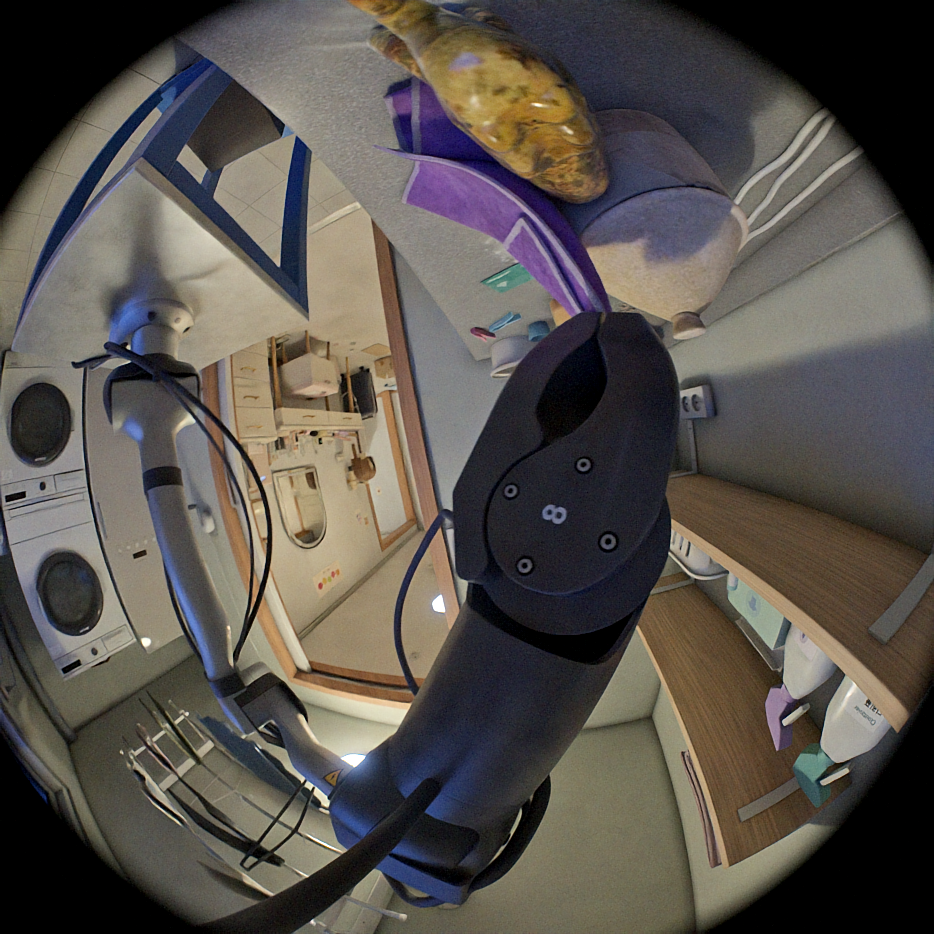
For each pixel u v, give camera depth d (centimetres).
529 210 10.0
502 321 48.0
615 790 49.9
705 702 26.3
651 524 6.1
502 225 13.6
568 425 12.0
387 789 6.8
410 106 7.2
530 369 10.3
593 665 6.7
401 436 449.5
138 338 16.8
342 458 294.6
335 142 9.5
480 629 8.2
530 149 5.5
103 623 64.7
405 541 411.2
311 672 123.5
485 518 8.8
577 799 51.9
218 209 13.3
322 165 55.5
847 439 12.8
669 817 29.3
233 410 110.4
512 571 7.5
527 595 8.2
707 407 44.9
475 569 8.1
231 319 27.6
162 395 19.7
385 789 6.8
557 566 6.9
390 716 104.2
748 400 33.4
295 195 30.7
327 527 256.8
